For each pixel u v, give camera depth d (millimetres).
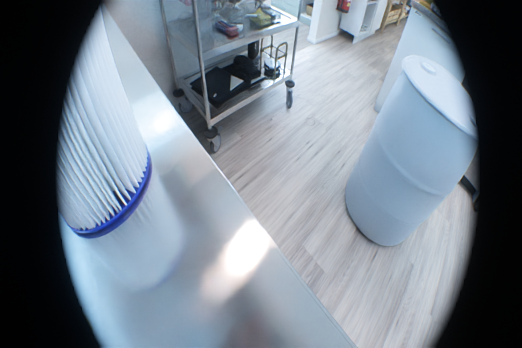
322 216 1190
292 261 1030
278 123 1621
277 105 1753
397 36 3393
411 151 729
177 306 132
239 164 1350
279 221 1147
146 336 119
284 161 1402
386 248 1107
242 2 1446
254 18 1202
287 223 1144
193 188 186
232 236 164
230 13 1300
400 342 839
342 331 133
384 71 2402
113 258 143
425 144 678
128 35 1057
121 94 147
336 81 2092
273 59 1579
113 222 159
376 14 2747
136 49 1134
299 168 1379
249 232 168
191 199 179
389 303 941
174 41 1297
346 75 2196
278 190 1263
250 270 151
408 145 734
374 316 906
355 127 1689
